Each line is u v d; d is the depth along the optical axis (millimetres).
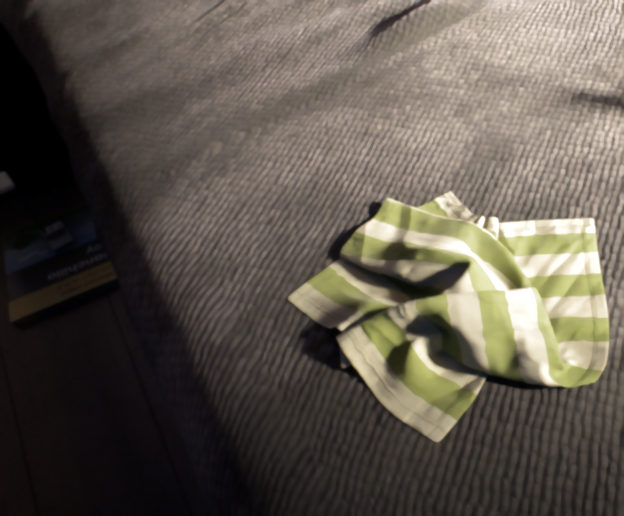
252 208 692
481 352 540
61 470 1147
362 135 766
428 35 905
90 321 1358
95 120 806
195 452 548
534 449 506
